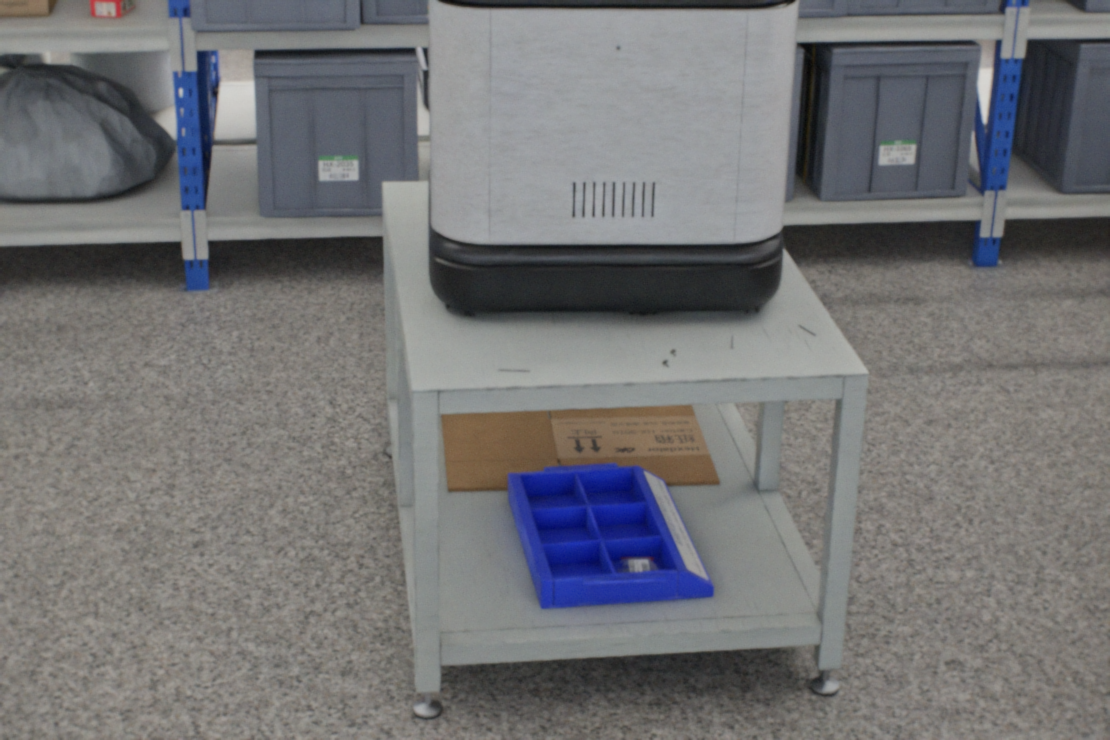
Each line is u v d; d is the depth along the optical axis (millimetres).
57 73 4809
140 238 4764
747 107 2996
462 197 3040
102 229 4747
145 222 4749
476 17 2914
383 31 4635
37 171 4775
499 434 3774
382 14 4591
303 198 4751
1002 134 4951
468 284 3091
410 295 3241
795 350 3054
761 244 3113
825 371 2980
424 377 2931
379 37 4640
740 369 2981
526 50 2937
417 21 4602
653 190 3074
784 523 3479
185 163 4701
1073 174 5025
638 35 2938
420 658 3084
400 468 3476
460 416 3848
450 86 2977
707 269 3099
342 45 4631
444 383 2912
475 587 3249
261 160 4692
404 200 3694
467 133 2993
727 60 2962
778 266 3154
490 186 3024
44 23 4562
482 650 3093
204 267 4817
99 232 4750
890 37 4804
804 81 5042
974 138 5130
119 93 4927
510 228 3054
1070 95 4957
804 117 5074
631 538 3317
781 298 3260
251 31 4518
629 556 3329
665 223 3067
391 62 4628
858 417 3007
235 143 5384
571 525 3433
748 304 3139
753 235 3091
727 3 2930
